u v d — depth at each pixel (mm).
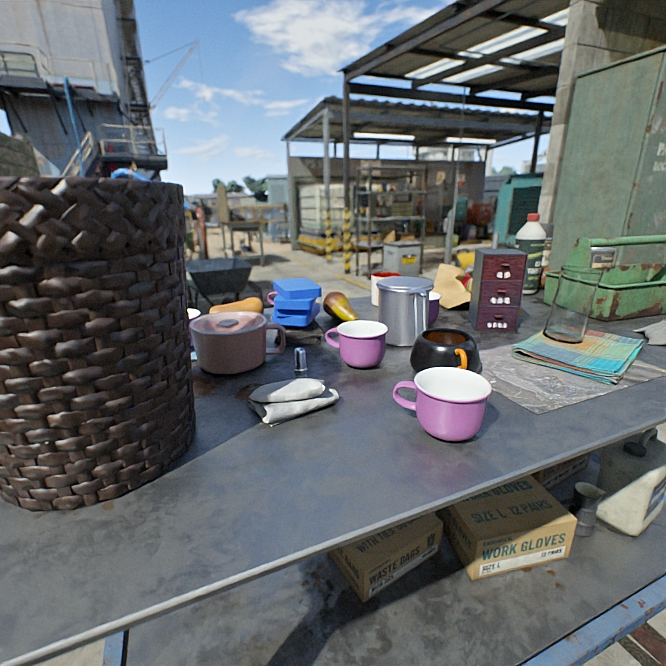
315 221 8309
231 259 4104
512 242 4377
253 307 932
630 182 2315
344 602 890
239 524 351
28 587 297
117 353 343
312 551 326
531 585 922
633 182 2302
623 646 1012
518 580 934
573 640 812
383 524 351
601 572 951
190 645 811
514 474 411
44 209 275
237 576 304
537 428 489
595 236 2549
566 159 2656
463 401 422
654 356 701
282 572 966
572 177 2635
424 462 429
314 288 753
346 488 393
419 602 887
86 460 357
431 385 504
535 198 4082
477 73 5634
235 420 520
